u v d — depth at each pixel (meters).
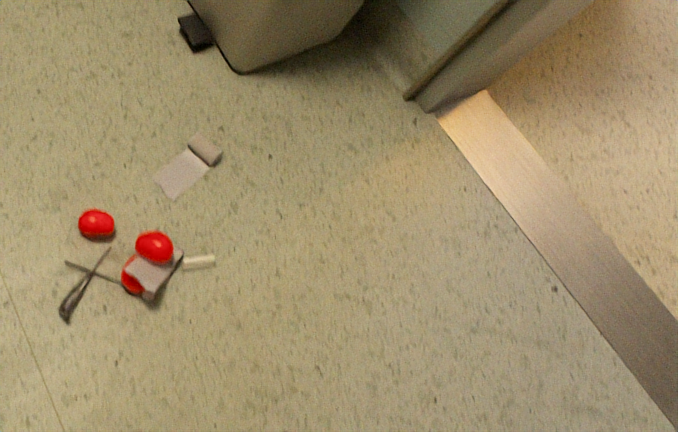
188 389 0.901
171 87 1.117
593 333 0.943
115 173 1.044
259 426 0.881
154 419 0.883
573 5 0.873
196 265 0.964
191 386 0.903
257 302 0.956
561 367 0.921
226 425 0.881
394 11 1.082
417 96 1.104
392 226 1.011
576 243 1.002
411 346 0.931
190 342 0.929
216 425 0.881
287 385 0.905
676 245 1.004
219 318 0.945
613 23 1.192
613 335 0.940
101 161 1.053
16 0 1.195
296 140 1.075
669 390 0.908
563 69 1.145
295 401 0.896
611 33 1.182
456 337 0.937
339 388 0.904
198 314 0.947
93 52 1.147
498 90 1.124
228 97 1.110
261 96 1.112
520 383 0.911
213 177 1.044
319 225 1.010
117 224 1.006
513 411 0.894
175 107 1.100
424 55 1.056
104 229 0.952
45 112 1.092
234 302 0.955
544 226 1.013
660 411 0.897
